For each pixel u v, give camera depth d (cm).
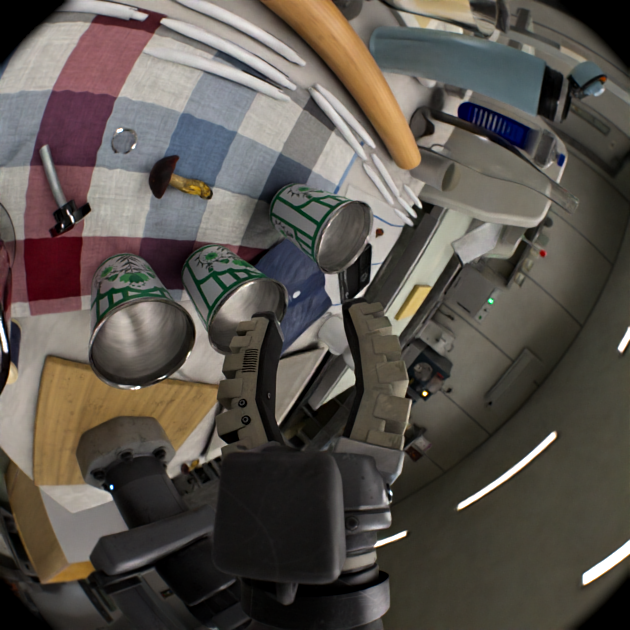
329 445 381.4
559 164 18.8
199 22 6.7
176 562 15.8
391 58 15.7
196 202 19.0
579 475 67.6
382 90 17.6
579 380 130.9
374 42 14.7
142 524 17.8
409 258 67.6
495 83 10.8
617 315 102.3
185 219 19.3
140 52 6.2
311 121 20.5
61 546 30.0
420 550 158.8
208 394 37.5
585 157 113.6
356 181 32.0
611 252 126.7
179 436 38.6
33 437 14.3
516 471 139.0
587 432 85.1
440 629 46.2
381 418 7.7
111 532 63.5
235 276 18.3
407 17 12.0
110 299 11.6
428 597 85.6
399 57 15.0
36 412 14.0
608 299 126.1
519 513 96.4
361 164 30.2
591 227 141.4
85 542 44.2
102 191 12.1
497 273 232.0
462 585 75.5
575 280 168.8
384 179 36.0
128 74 7.1
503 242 88.4
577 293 168.8
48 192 8.4
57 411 16.2
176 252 20.8
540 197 36.4
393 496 339.2
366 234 25.0
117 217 14.4
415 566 138.0
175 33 6.5
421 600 86.7
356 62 13.7
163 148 13.5
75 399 18.0
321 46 12.0
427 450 302.6
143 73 7.8
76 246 12.7
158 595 178.1
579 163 128.0
